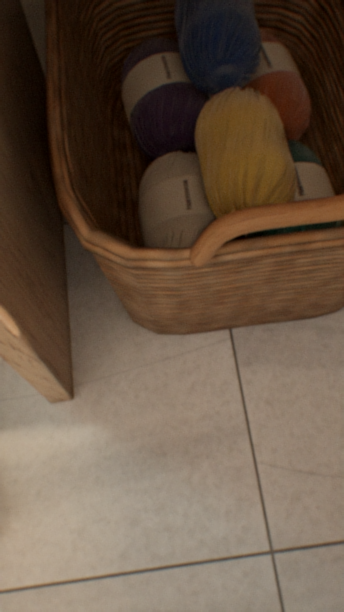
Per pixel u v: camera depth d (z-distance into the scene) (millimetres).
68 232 473
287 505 383
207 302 349
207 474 391
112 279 329
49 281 375
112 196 465
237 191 331
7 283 266
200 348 430
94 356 428
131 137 504
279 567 367
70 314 442
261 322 422
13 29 366
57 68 324
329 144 476
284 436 402
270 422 406
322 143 488
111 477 391
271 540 374
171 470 393
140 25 485
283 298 366
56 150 297
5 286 262
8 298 264
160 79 427
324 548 372
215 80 392
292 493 386
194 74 396
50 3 341
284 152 340
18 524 380
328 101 469
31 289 316
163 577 366
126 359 427
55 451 399
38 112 422
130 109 446
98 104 464
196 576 366
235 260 279
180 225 377
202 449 398
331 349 428
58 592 363
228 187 335
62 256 446
